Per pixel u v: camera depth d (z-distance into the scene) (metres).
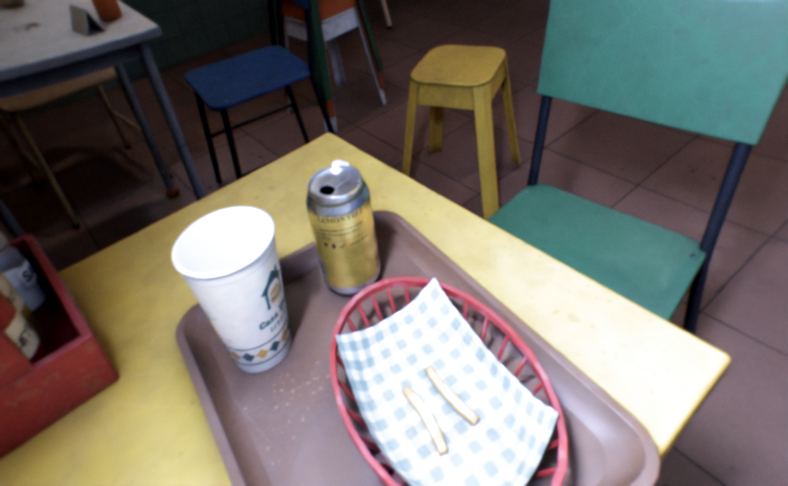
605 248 0.997
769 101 0.819
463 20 3.383
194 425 0.468
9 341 0.439
